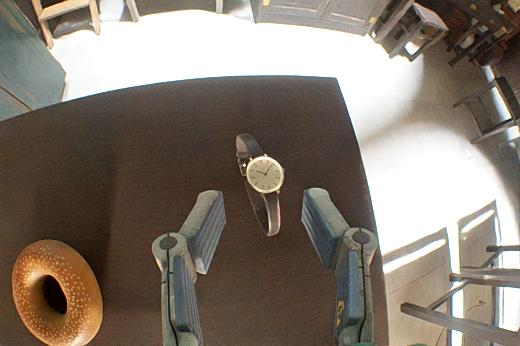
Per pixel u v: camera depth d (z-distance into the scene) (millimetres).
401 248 1073
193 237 86
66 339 104
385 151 1201
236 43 1186
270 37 1249
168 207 180
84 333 112
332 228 91
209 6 1239
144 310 154
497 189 1449
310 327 177
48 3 819
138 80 1013
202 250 89
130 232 168
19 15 425
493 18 971
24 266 107
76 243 153
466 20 1419
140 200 176
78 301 116
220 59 1135
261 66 1173
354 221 211
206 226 96
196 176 192
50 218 151
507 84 1137
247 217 192
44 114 170
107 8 1098
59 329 105
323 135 227
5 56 412
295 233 196
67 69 939
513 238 1386
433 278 1072
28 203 147
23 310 97
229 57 1150
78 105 182
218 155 200
